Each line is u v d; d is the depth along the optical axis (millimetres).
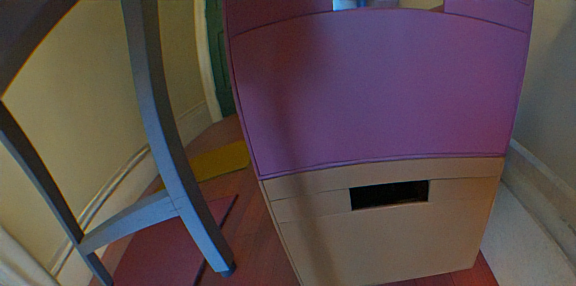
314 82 191
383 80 205
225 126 1367
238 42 137
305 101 201
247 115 191
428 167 288
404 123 243
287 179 255
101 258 428
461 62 203
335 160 255
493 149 286
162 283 394
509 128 268
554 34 197
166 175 252
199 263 447
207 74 1243
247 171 780
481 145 279
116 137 467
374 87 209
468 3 157
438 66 204
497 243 438
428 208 334
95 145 311
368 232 340
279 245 510
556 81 230
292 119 210
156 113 181
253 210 604
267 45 151
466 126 258
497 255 443
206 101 1408
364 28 165
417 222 347
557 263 281
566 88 218
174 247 481
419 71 205
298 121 213
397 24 168
